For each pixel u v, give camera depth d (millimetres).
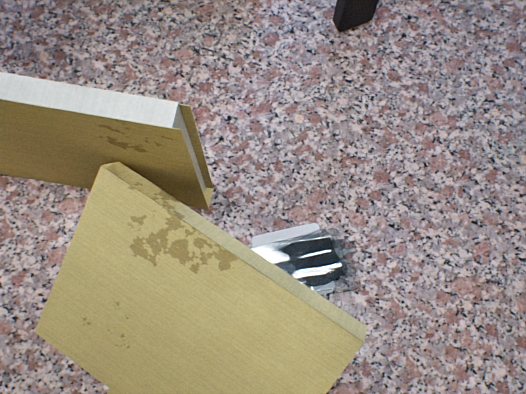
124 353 501
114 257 476
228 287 443
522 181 613
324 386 435
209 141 625
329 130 631
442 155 622
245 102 641
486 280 578
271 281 428
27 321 561
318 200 604
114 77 650
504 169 618
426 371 550
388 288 575
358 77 653
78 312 508
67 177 573
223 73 653
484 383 547
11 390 541
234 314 448
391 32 672
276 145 624
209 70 654
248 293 438
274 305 432
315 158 620
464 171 616
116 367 509
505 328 563
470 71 656
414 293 574
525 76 654
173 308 468
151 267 465
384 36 670
